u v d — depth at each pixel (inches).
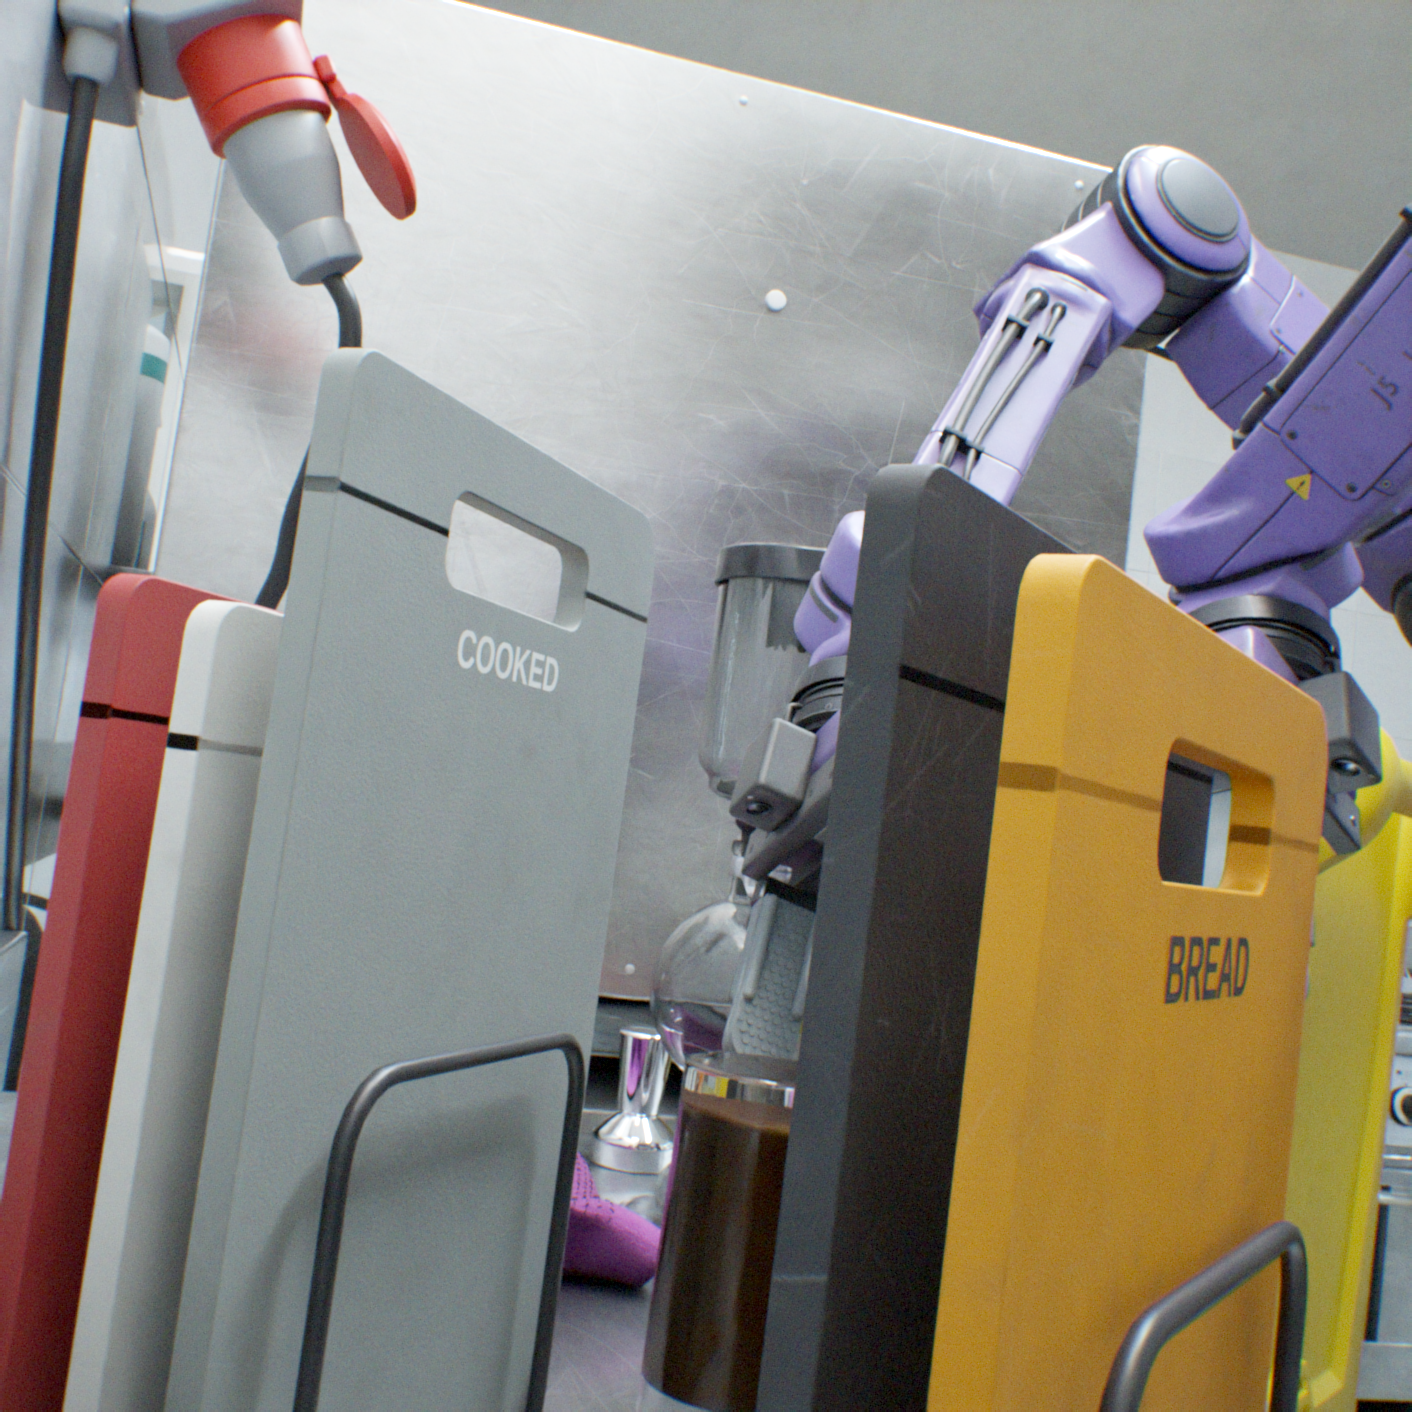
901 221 47.82
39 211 30.90
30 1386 14.97
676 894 44.87
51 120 30.68
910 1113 10.39
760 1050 24.62
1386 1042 94.03
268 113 31.54
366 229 43.52
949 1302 9.08
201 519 41.96
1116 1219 10.67
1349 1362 91.43
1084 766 9.54
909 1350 10.61
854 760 9.91
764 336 46.45
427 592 16.28
